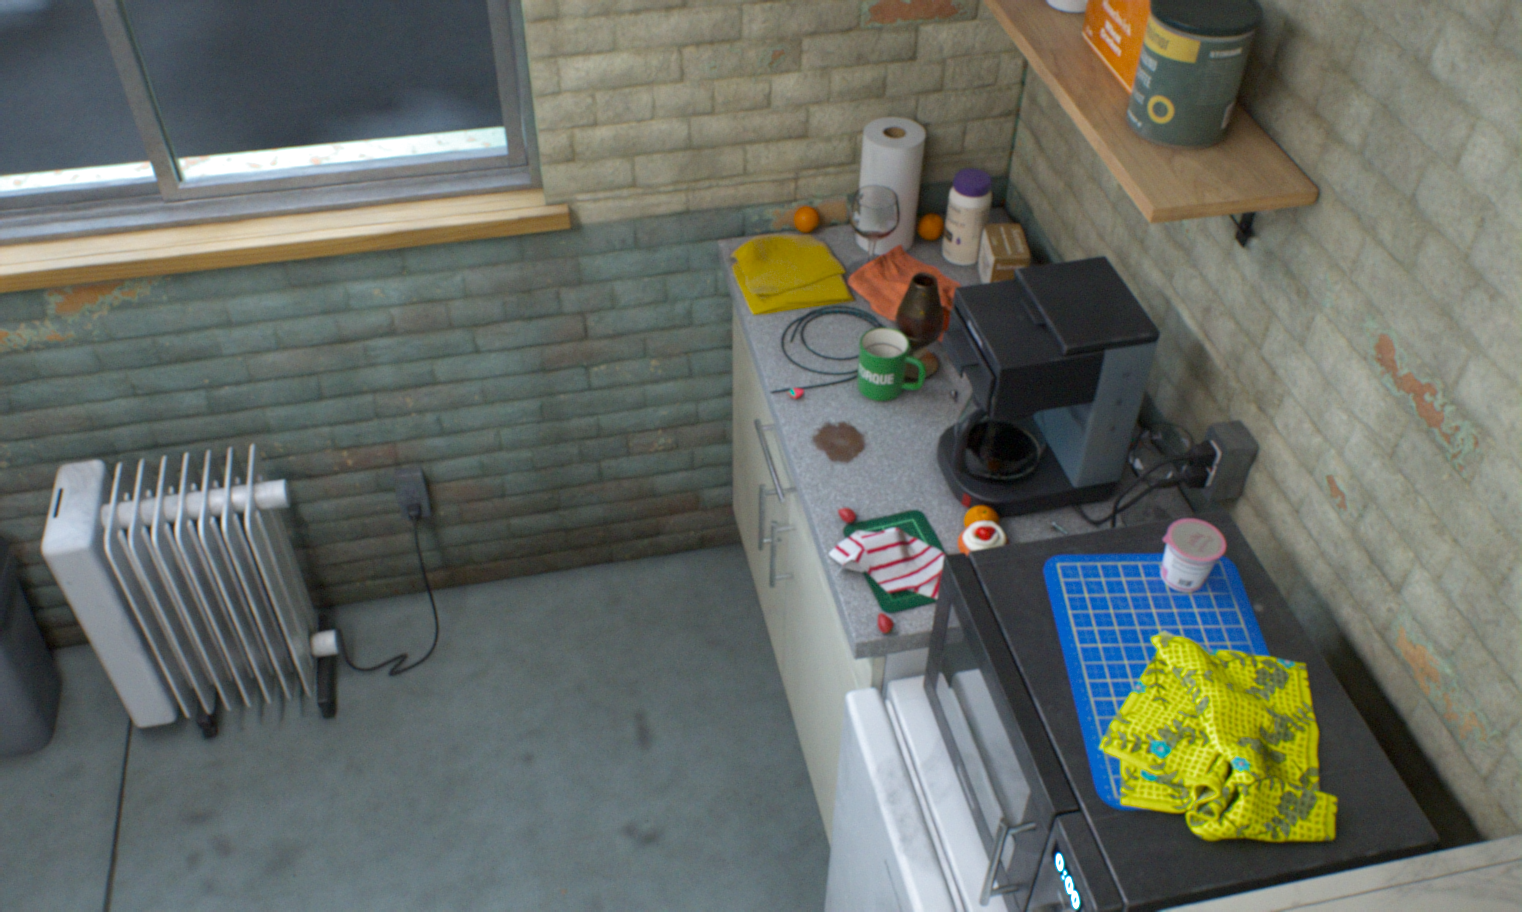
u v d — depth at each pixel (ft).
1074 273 6.372
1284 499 6.016
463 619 9.956
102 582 7.941
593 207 8.113
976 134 8.371
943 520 6.702
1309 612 5.927
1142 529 5.599
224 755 9.075
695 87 7.714
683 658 9.741
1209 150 5.574
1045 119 7.953
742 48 7.611
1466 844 5.104
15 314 7.733
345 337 8.360
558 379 8.981
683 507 10.115
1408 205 4.914
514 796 8.897
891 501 6.789
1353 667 5.661
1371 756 4.823
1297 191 5.364
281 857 8.546
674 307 8.781
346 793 8.886
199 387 8.374
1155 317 6.958
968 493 6.669
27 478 8.560
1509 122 4.350
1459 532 4.882
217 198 7.853
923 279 7.225
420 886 8.424
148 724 8.893
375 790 8.907
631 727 9.306
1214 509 6.627
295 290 8.059
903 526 6.653
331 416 8.766
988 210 8.025
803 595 7.789
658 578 10.282
